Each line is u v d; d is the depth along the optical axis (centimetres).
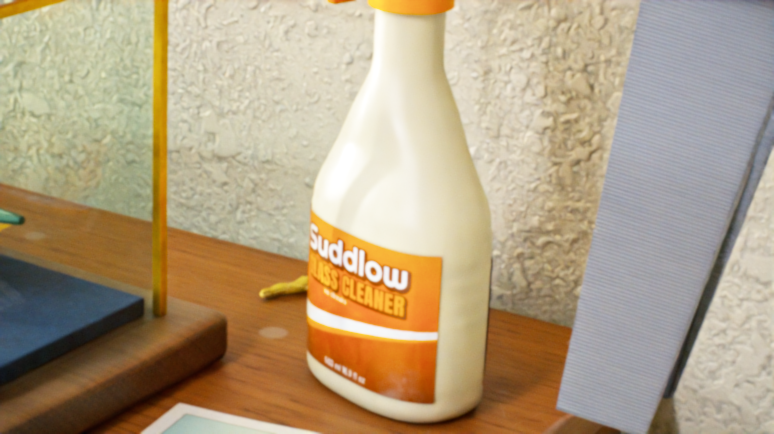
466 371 75.5
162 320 79.0
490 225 74.5
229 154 94.7
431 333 74.0
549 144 85.7
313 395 78.0
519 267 88.3
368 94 73.8
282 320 85.1
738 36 18.6
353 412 76.7
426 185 72.8
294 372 80.0
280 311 86.1
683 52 18.8
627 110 19.2
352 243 74.8
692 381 85.4
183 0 93.5
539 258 87.6
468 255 73.6
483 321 75.5
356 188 74.5
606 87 83.4
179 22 94.0
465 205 73.3
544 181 86.3
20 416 70.1
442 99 73.5
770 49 18.6
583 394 20.1
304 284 88.0
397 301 73.9
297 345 82.6
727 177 19.0
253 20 91.7
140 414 75.6
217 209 96.1
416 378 74.7
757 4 18.5
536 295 88.2
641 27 18.9
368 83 74.0
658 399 19.9
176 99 95.4
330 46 90.0
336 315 76.5
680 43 18.8
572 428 77.8
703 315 23.5
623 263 19.6
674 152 19.1
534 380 80.3
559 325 85.9
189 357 78.3
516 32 84.9
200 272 90.0
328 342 77.4
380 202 73.6
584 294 19.8
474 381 76.0
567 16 83.4
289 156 92.9
